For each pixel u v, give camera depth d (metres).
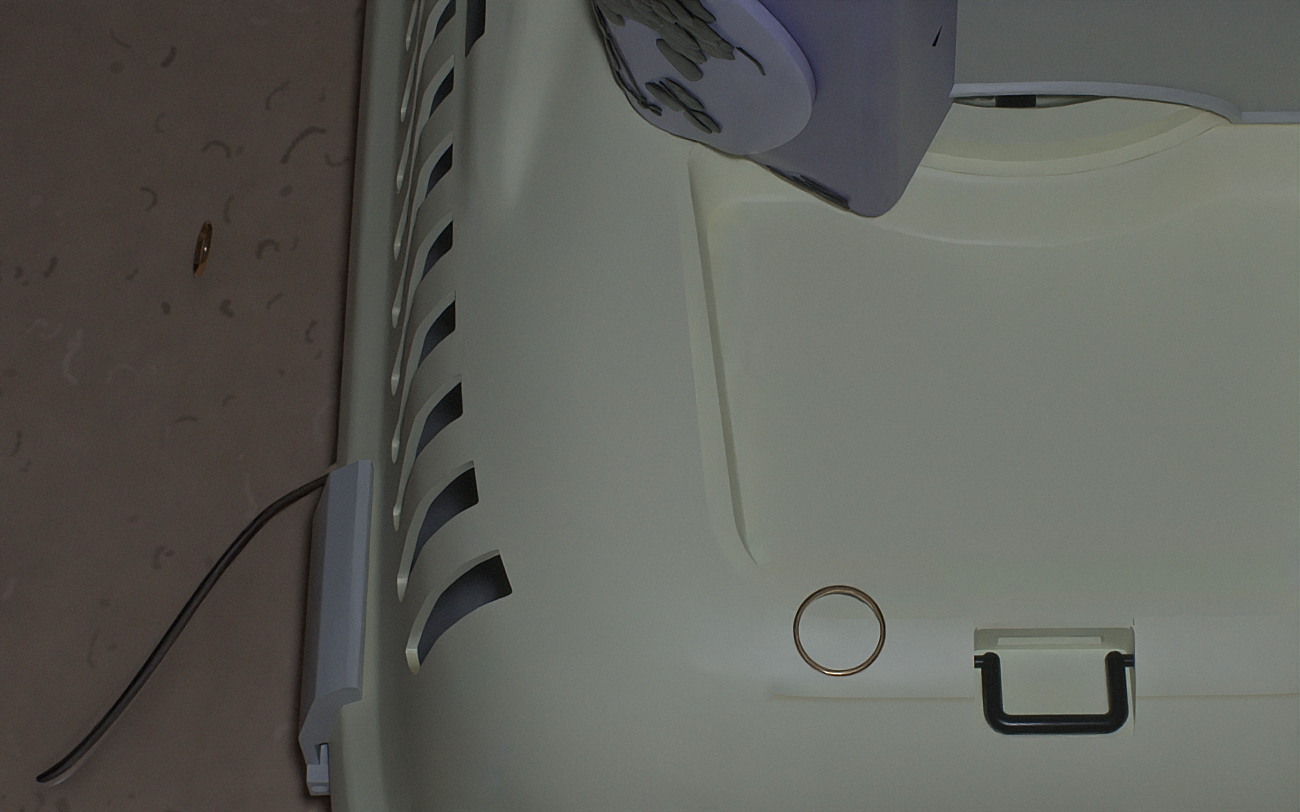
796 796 0.636
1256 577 0.649
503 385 0.671
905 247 0.694
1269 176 0.697
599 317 0.666
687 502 0.643
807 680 0.630
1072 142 0.682
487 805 0.667
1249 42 0.643
